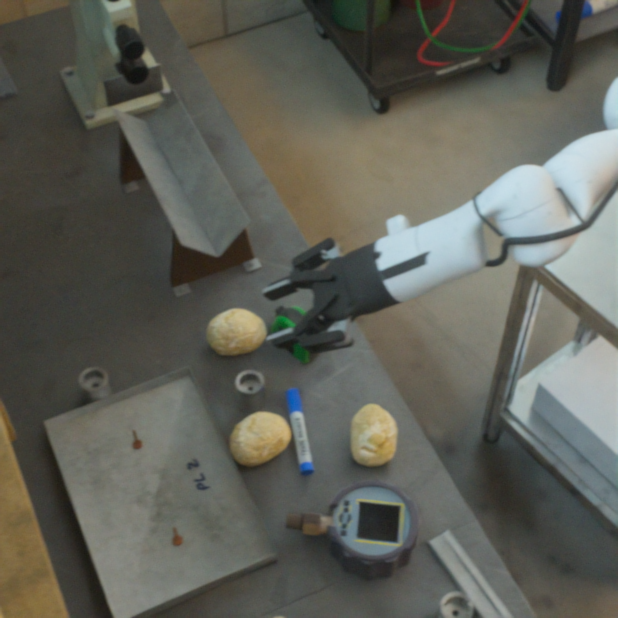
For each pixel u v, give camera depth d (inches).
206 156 65.43
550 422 90.58
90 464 57.93
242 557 54.50
